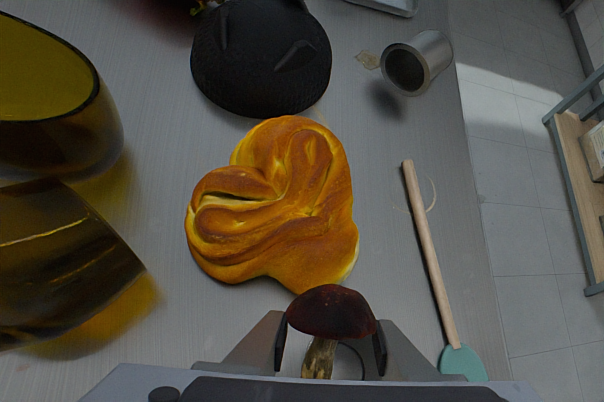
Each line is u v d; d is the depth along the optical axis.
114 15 0.258
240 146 0.280
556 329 1.590
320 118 0.363
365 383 0.090
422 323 0.366
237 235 0.254
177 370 0.069
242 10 0.282
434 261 0.383
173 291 0.243
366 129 0.392
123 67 0.252
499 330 0.416
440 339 0.372
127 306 0.219
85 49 0.240
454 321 0.387
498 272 1.507
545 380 1.476
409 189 0.394
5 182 0.198
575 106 2.192
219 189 0.253
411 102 0.439
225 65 0.277
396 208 0.387
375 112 0.405
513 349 1.436
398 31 0.460
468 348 0.378
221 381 0.051
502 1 2.121
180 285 0.248
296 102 0.334
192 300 0.251
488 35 1.937
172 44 0.282
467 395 0.068
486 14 1.988
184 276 0.251
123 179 0.236
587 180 1.863
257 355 0.107
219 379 0.052
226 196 0.266
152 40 0.271
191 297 0.251
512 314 1.484
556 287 1.663
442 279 0.394
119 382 0.059
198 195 0.245
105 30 0.251
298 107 0.342
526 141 1.843
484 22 1.954
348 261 0.314
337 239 0.300
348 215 0.316
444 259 0.403
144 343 0.220
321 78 0.346
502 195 1.644
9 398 0.175
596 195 1.868
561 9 2.505
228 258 0.252
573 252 1.794
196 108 0.286
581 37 2.393
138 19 0.268
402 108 0.429
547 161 1.888
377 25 0.442
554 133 1.899
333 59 0.391
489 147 1.686
